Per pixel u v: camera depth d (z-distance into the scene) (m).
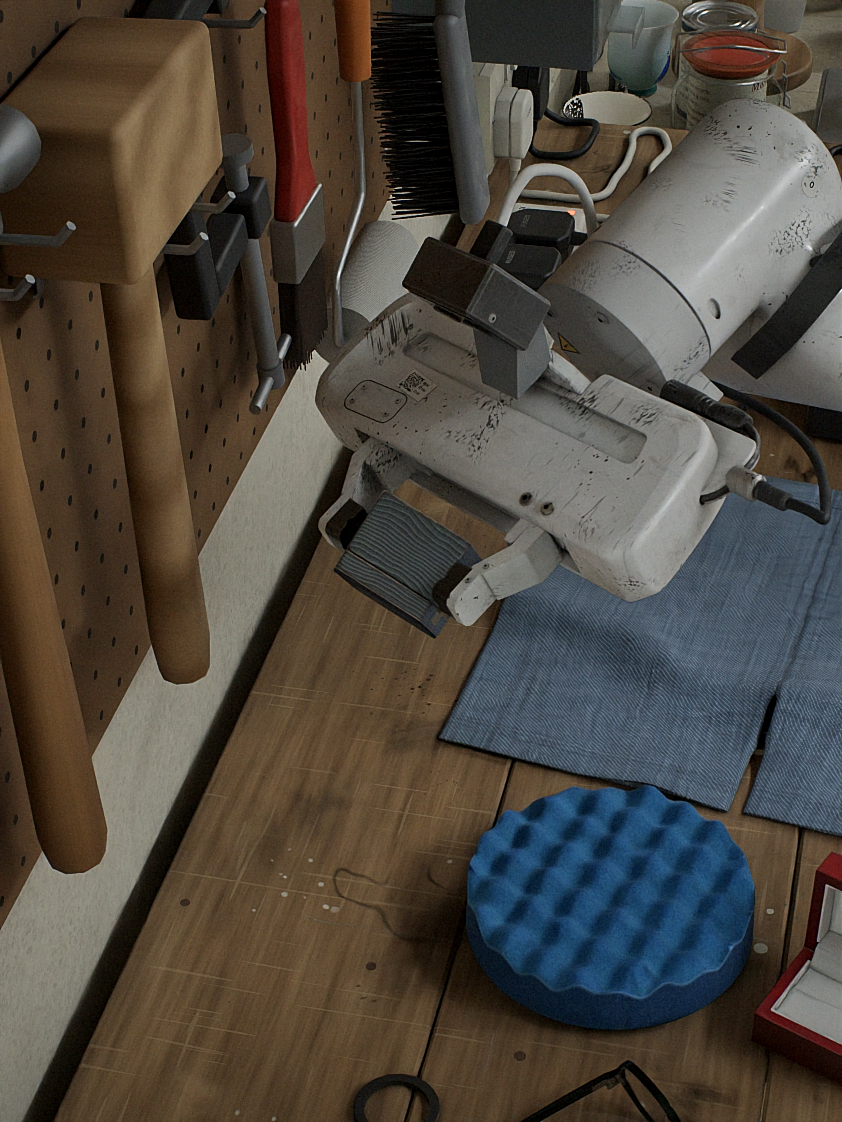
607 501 0.842
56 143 0.781
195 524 1.121
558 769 1.215
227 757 1.229
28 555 0.799
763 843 1.163
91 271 0.811
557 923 1.071
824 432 1.468
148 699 1.157
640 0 2.206
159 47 0.836
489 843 1.118
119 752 1.120
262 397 1.103
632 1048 1.050
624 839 1.119
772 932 1.110
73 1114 1.025
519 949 1.062
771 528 1.387
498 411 0.897
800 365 0.943
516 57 1.459
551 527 0.848
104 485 0.978
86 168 0.784
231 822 1.186
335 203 1.320
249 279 1.073
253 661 1.359
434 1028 1.066
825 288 0.916
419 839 1.172
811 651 1.286
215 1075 1.042
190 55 0.839
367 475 0.925
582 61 1.449
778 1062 1.041
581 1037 1.057
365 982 1.089
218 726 1.296
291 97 1.067
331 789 1.206
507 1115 1.019
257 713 1.260
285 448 1.368
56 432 0.912
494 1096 1.029
